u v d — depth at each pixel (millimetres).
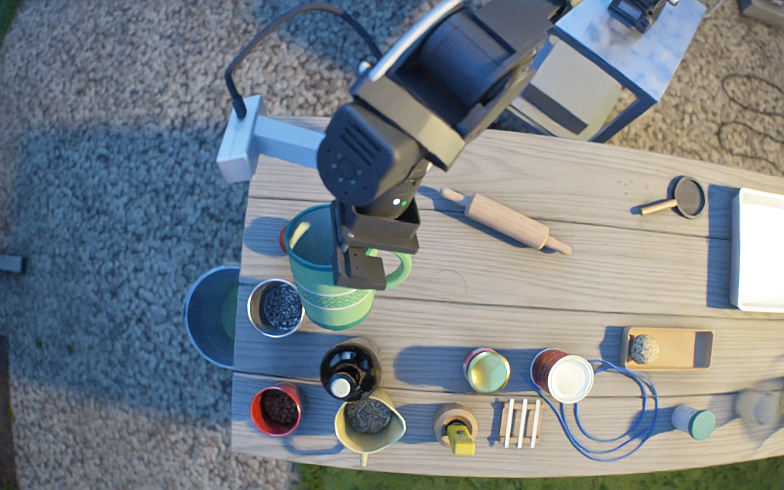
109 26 1731
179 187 1671
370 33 1696
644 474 1565
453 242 855
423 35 340
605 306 841
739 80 1660
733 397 821
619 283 843
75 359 1635
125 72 1711
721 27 1679
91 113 1703
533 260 850
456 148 358
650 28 927
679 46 923
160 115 1693
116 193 1676
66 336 1642
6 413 1625
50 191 1685
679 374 828
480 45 331
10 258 1628
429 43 341
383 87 328
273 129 408
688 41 924
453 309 847
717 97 1656
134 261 1656
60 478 1601
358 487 1588
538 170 860
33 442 1614
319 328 849
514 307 847
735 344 828
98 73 1715
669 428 821
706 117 1651
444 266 852
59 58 1729
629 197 854
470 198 829
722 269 840
